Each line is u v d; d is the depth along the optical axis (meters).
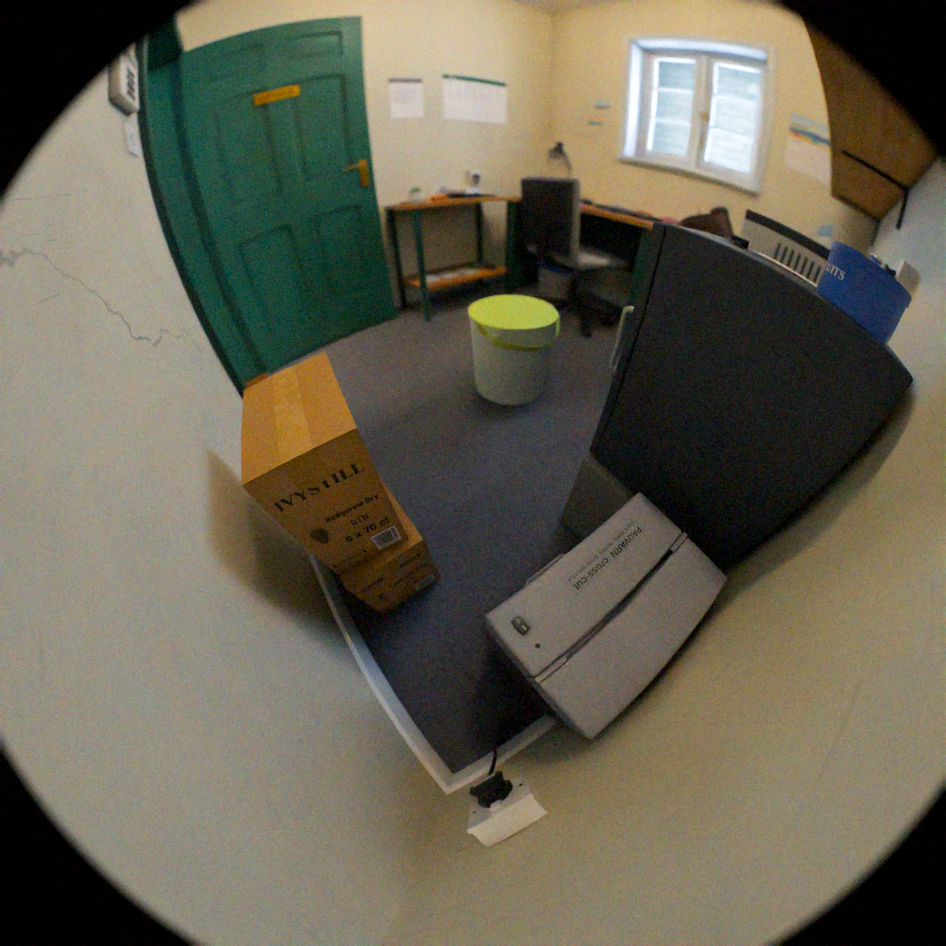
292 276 1.251
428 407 1.270
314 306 1.449
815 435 0.257
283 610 0.429
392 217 1.439
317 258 1.265
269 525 0.585
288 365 1.569
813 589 0.186
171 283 0.379
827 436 0.240
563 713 0.304
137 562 0.158
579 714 0.293
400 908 0.080
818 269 0.347
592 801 0.180
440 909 0.077
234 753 0.134
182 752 0.087
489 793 0.234
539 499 0.990
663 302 0.371
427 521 0.945
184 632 0.179
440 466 1.077
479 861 0.148
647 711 0.296
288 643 0.374
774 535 0.396
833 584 0.157
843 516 0.203
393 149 1.116
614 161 1.269
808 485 0.288
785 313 0.227
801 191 0.544
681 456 0.486
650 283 0.373
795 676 0.126
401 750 0.440
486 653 0.707
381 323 1.812
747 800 0.066
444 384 1.365
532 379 1.180
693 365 0.385
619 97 0.851
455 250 1.893
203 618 0.220
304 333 1.520
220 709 0.159
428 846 0.212
